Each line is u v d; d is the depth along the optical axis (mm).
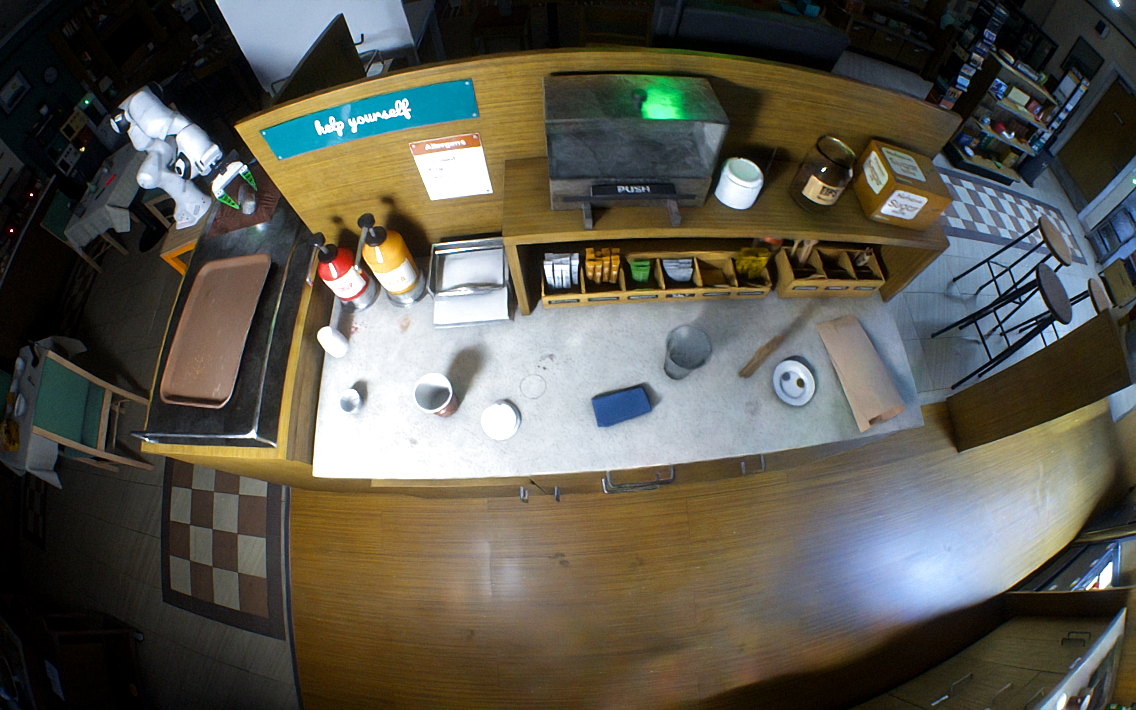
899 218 685
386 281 887
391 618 1488
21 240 1551
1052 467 1546
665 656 1425
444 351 935
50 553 1368
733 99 629
